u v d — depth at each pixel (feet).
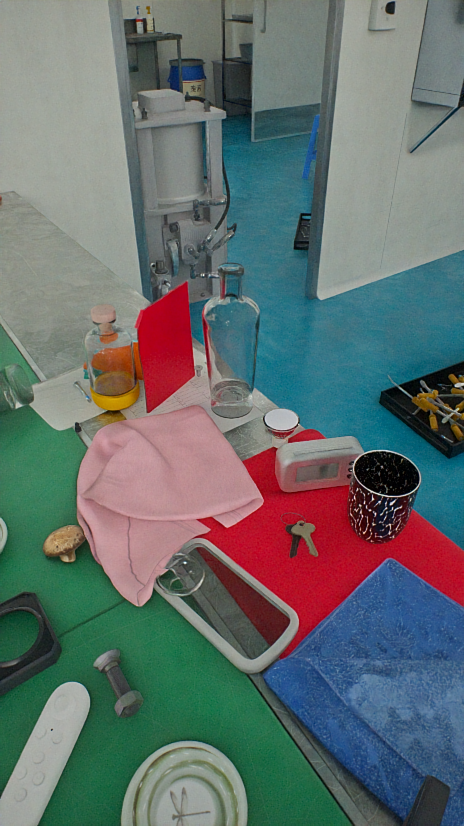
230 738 1.570
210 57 21.124
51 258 4.307
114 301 3.722
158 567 1.941
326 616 1.870
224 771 1.455
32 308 3.653
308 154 14.345
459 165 9.596
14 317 3.558
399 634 1.791
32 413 2.757
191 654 1.766
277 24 16.256
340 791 1.468
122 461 2.334
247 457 2.499
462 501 5.616
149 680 1.702
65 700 1.573
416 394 7.003
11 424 2.690
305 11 16.507
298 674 1.684
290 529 2.148
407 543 2.101
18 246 4.508
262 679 1.705
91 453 2.443
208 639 1.789
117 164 6.192
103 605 1.907
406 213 9.448
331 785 1.479
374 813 1.432
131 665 1.740
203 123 20.385
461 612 1.854
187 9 19.773
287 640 1.764
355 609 1.864
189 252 8.242
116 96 5.817
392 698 1.610
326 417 6.707
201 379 2.984
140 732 1.585
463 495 5.681
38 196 5.887
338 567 2.025
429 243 10.259
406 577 1.964
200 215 8.552
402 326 8.435
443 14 7.341
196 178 8.188
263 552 2.081
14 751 1.549
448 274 9.889
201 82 19.956
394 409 6.725
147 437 2.553
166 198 8.116
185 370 2.914
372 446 6.286
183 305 2.710
